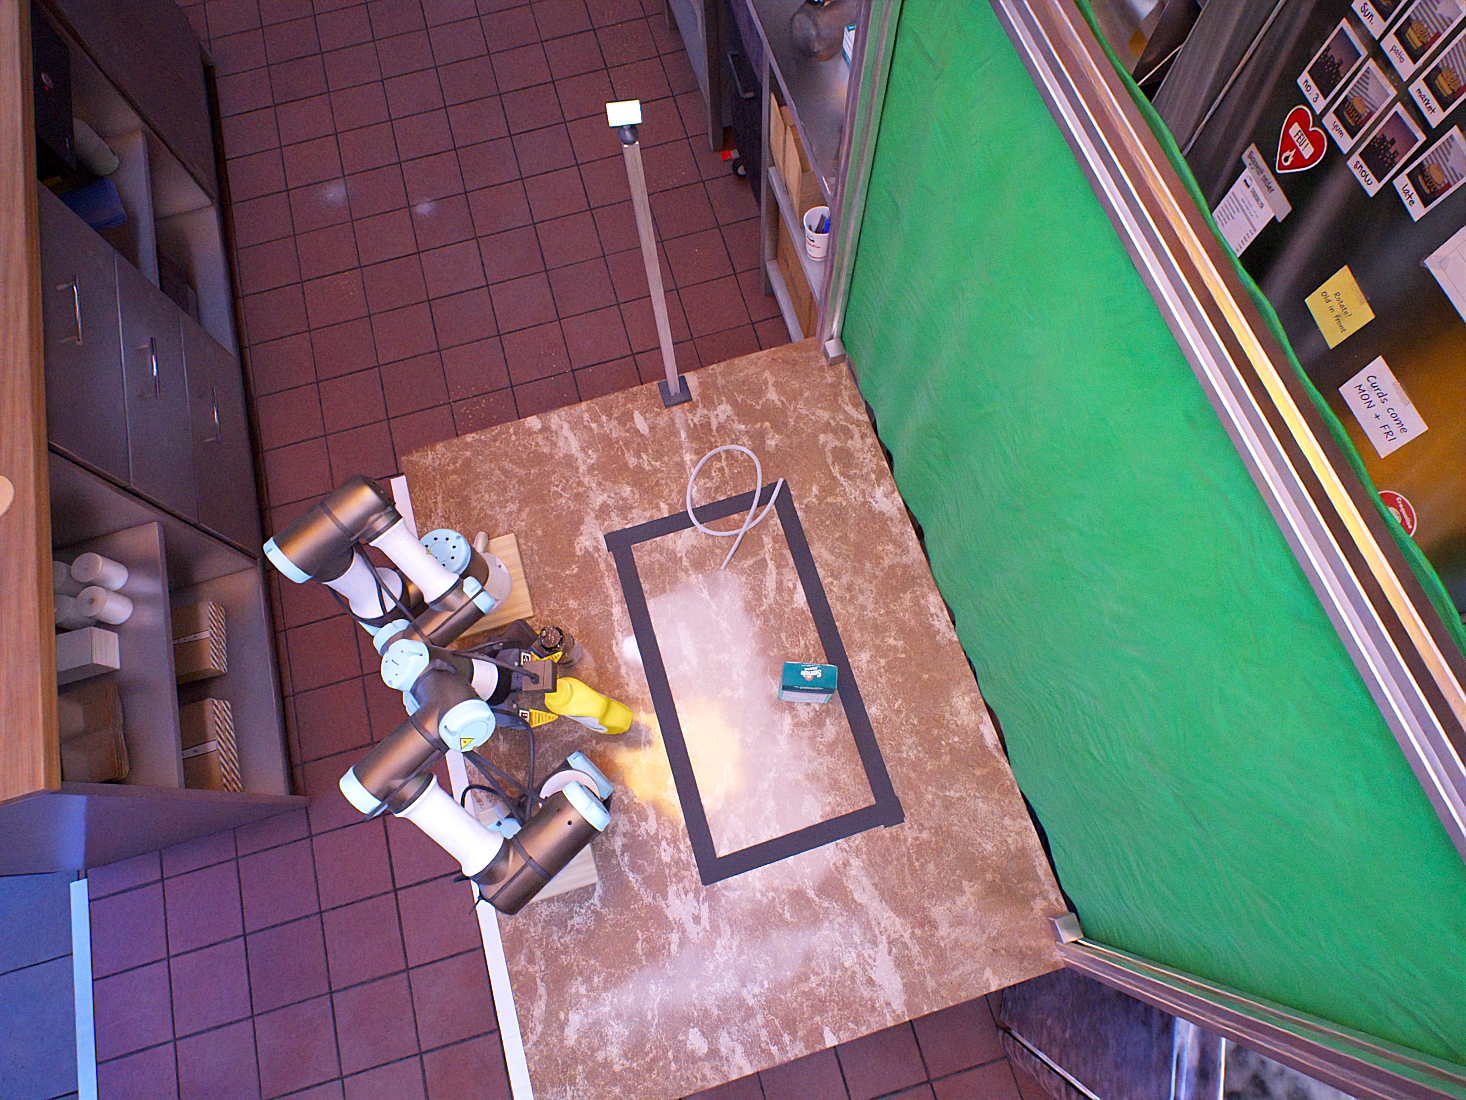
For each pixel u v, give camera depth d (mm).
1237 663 765
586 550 1593
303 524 1143
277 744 2148
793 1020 1341
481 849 995
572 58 2981
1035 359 964
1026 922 1375
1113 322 786
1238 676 767
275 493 2495
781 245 2378
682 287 2680
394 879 2158
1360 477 565
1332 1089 1117
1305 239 1031
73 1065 2044
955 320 1140
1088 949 1258
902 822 1428
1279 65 998
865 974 1359
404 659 989
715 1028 1341
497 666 1106
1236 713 780
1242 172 1098
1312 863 748
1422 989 655
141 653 1837
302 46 3032
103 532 1915
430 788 965
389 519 1183
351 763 2247
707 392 1689
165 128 2449
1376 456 1018
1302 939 785
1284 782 741
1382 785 630
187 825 1987
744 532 1583
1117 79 667
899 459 1563
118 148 2360
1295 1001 834
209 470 2153
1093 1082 1445
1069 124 687
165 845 2159
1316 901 753
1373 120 902
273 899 2148
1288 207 1041
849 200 1300
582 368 2600
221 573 2271
